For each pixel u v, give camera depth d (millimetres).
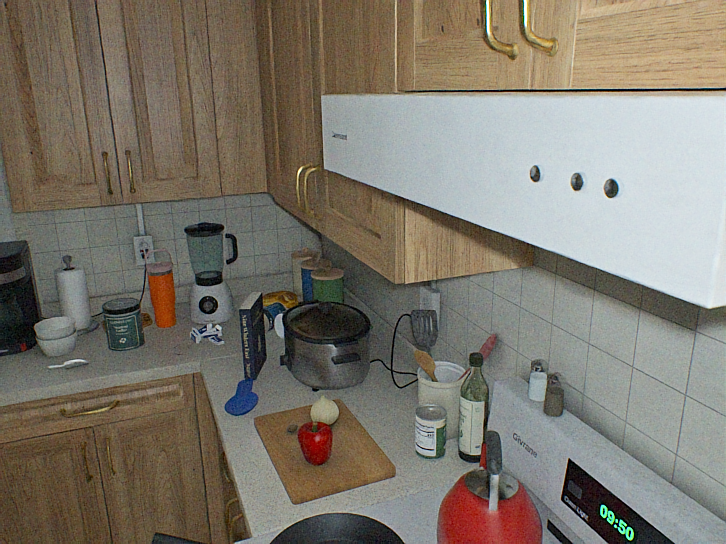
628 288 1025
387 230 1167
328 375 1714
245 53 2097
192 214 2471
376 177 823
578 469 1069
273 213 2591
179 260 2503
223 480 2123
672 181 375
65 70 1901
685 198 368
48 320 2099
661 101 375
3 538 1951
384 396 1731
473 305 1517
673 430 972
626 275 420
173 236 2468
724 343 866
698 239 363
